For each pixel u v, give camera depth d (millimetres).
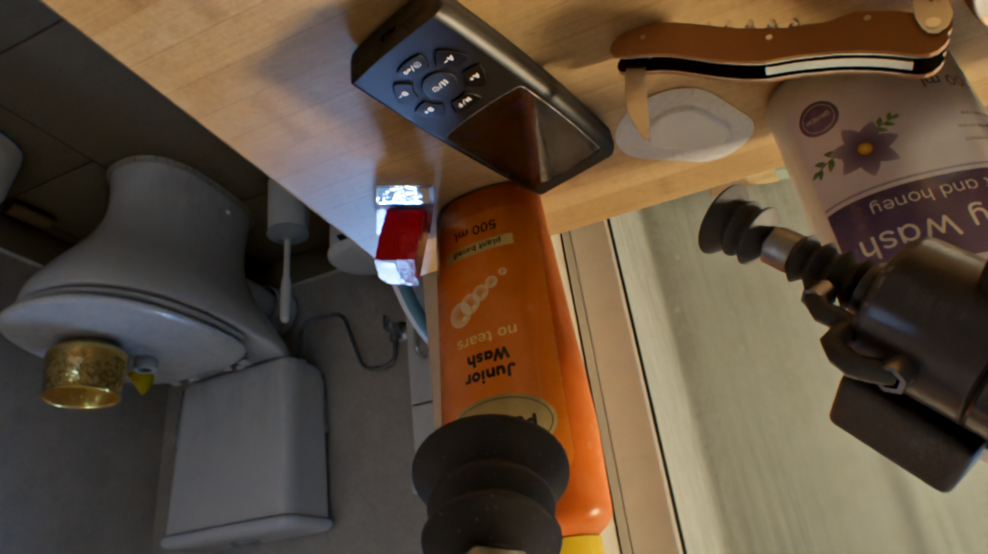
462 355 341
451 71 270
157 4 250
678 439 887
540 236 360
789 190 1448
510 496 89
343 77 294
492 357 330
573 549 285
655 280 1330
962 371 150
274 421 1543
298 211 1570
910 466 179
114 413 1770
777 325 1348
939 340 153
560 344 327
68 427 1637
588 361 480
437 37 253
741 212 202
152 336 1334
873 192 278
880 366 159
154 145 1473
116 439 1753
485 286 349
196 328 1337
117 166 1507
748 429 1293
